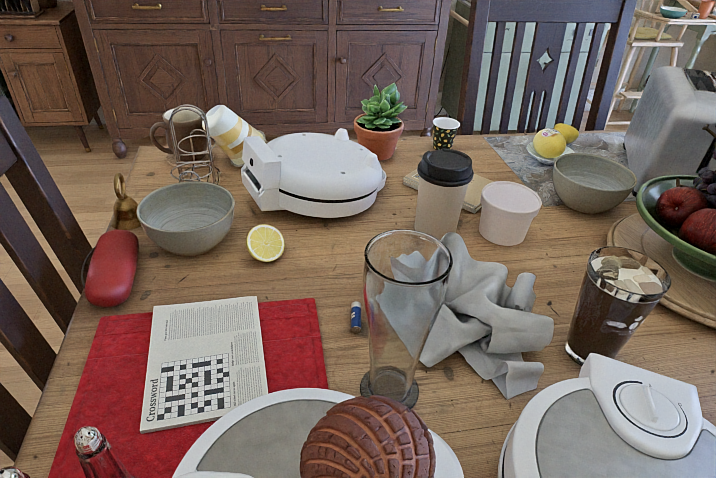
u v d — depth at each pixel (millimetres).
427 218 818
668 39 2850
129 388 574
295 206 837
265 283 737
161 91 2428
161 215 818
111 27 2212
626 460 428
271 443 425
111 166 2520
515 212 789
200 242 743
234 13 2266
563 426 455
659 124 930
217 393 566
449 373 617
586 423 457
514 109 2799
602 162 981
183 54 2342
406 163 1070
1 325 621
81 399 559
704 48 3343
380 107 993
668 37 2826
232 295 713
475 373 619
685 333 692
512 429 501
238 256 786
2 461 1263
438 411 572
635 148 1058
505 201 820
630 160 1073
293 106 2592
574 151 1156
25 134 700
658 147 920
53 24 2211
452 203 792
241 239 823
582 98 1278
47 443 520
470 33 1148
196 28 2275
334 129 2704
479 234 866
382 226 872
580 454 432
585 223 909
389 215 902
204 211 848
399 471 366
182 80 2410
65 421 541
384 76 2576
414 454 378
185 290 717
